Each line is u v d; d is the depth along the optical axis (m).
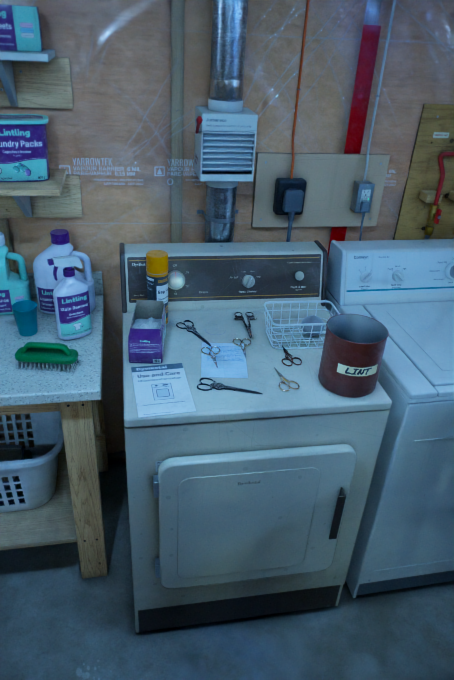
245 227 1.957
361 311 1.817
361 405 1.375
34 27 1.412
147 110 1.699
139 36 1.591
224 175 1.688
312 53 1.691
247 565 1.578
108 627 1.765
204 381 1.418
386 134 1.868
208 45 1.640
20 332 1.685
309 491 1.459
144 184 1.815
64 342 1.671
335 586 1.781
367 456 1.480
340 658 1.717
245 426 1.350
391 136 1.873
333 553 1.622
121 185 1.827
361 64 1.735
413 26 1.710
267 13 1.613
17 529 1.804
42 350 1.544
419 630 1.811
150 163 1.784
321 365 1.421
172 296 1.742
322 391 1.407
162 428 1.308
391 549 1.755
